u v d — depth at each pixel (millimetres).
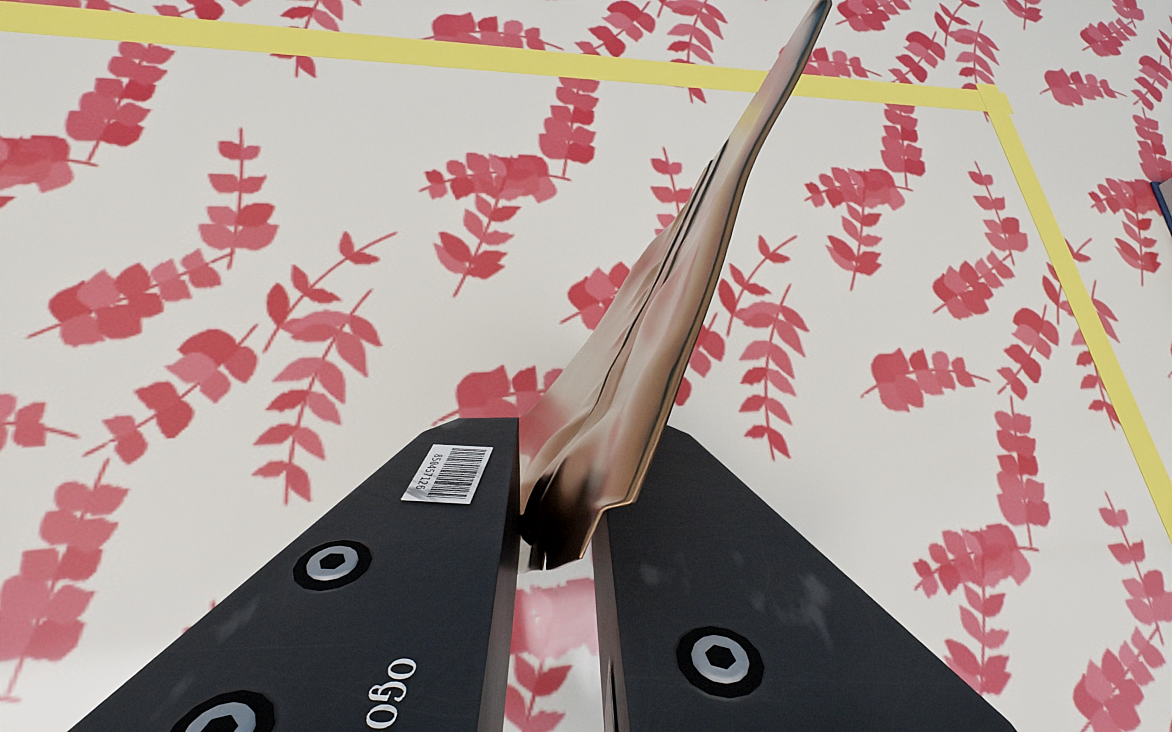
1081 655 255
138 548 196
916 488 265
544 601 217
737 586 70
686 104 312
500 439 98
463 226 261
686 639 63
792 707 56
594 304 262
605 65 309
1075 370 308
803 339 279
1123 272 340
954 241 320
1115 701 251
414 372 235
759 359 270
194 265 231
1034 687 246
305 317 233
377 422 226
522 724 203
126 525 198
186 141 247
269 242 240
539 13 311
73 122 239
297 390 223
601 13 321
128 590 192
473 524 79
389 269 247
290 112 261
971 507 268
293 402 222
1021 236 332
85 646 185
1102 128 380
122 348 215
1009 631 252
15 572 187
